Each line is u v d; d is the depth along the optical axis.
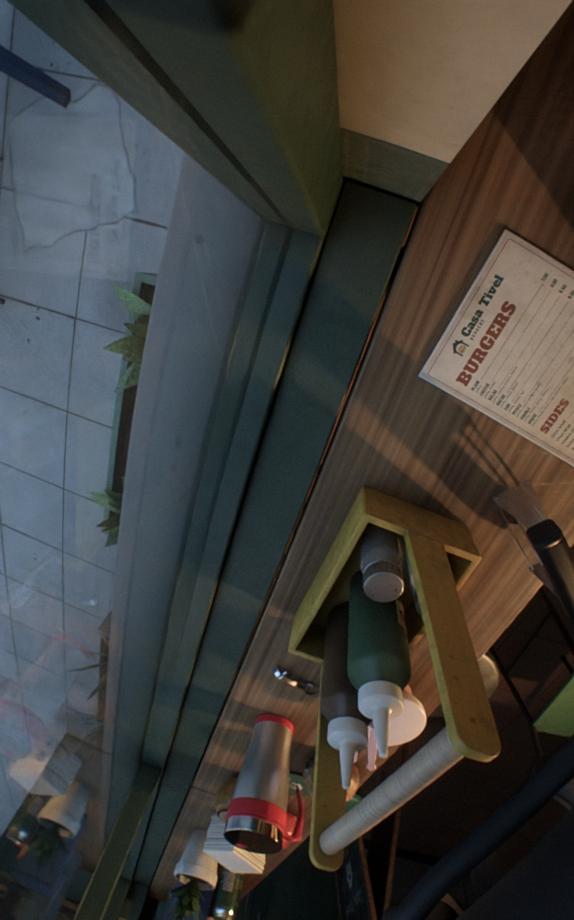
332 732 0.328
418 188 0.274
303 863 2.427
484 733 0.185
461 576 0.370
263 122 0.103
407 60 0.131
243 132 0.116
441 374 0.353
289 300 0.343
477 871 0.299
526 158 0.275
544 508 0.390
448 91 0.142
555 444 0.360
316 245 0.321
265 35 0.074
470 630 0.470
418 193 0.285
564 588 0.293
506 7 0.092
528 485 0.353
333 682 0.366
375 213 0.312
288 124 0.114
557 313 0.314
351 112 0.189
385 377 0.366
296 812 0.747
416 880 2.443
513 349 0.333
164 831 0.924
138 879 1.182
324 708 0.356
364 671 0.321
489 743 0.181
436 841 2.533
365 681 0.317
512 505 0.345
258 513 0.450
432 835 2.500
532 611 1.564
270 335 0.358
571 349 0.324
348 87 0.164
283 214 0.259
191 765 0.730
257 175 0.168
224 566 0.490
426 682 0.520
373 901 1.332
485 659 0.851
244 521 0.457
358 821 0.242
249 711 0.611
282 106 0.102
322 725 0.371
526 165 0.277
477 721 0.191
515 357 0.336
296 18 0.086
